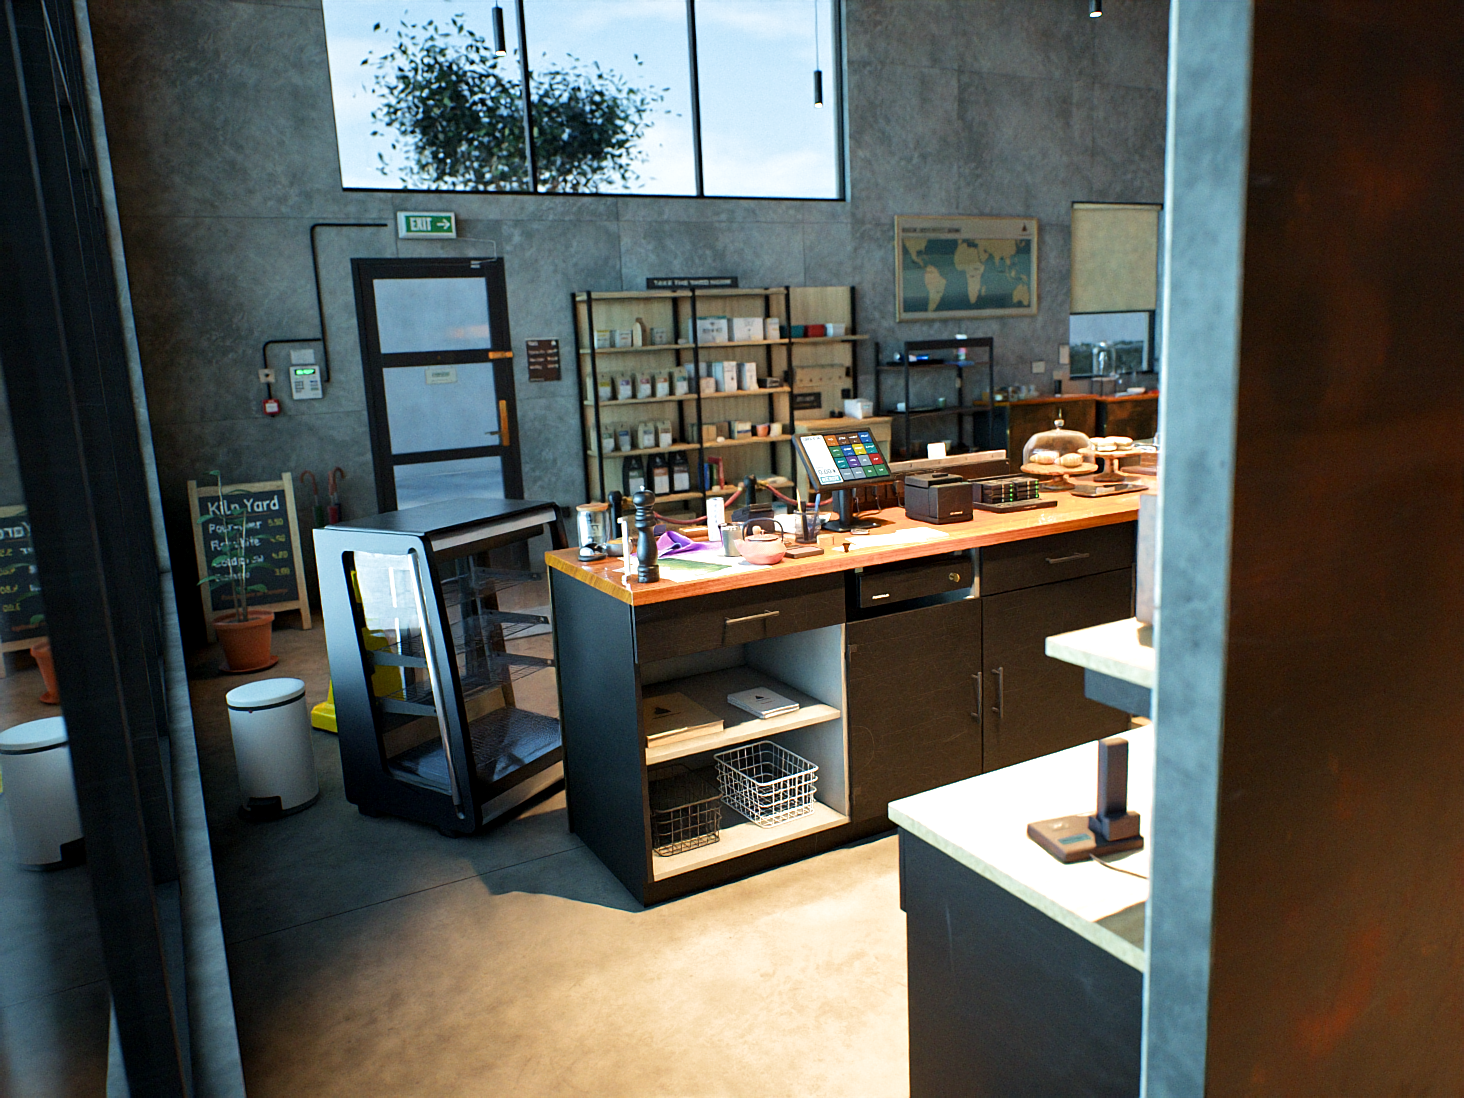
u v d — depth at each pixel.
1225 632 1.215
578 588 3.176
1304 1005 1.401
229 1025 1.864
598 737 3.195
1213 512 1.208
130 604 2.198
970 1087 1.819
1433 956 1.545
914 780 3.380
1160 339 10.366
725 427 8.000
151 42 6.093
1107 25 9.475
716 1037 2.471
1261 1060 1.371
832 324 8.310
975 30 8.804
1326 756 1.343
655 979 2.707
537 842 3.488
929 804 1.912
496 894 3.167
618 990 2.668
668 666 3.612
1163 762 1.318
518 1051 2.455
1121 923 1.506
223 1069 1.749
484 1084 2.350
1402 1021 1.529
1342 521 1.288
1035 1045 1.655
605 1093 2.303
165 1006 1.356
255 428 6.641
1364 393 1.272
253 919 3.092
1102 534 3.627
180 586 6.567
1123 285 10.077
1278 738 1.289
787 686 3.493
